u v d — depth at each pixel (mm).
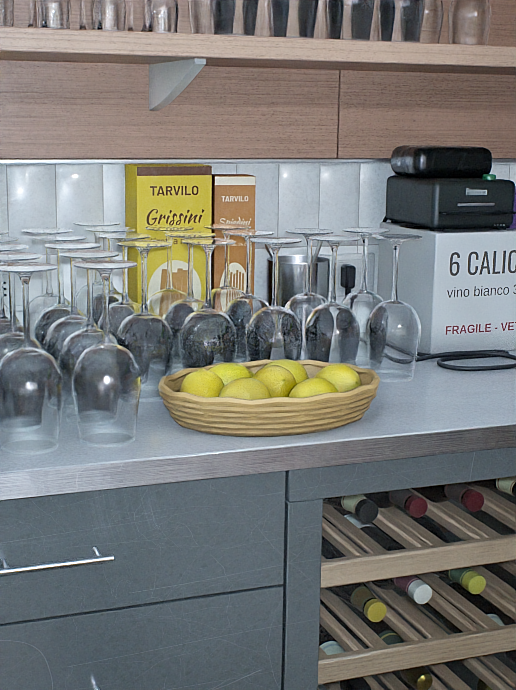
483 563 1514
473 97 1951
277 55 1531
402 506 1626
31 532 1212
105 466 1205
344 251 1935
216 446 1270
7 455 1227
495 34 1942
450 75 1927
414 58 1603
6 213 1726
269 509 1308
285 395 1360
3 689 1236
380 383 1581
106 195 1773
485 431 1368
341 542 1530
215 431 1303
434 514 1655
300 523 1326
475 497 1632
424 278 1762
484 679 1726
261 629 1336
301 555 1335
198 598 1299
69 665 1258
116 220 1783
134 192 1712
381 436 1320
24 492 1179
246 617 1325
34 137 1703
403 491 1636
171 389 1378
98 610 1264
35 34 1415
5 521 1199
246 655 1335
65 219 1754
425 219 1756
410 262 1801
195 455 1240
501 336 1801
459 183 1739
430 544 1570
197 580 1293
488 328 1789
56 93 1702
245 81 1802
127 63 1712
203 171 1735
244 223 1784
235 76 1795
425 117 1926
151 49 1470
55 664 1252
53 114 1707
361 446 1311
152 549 1266
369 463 1343
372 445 1316
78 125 1723
